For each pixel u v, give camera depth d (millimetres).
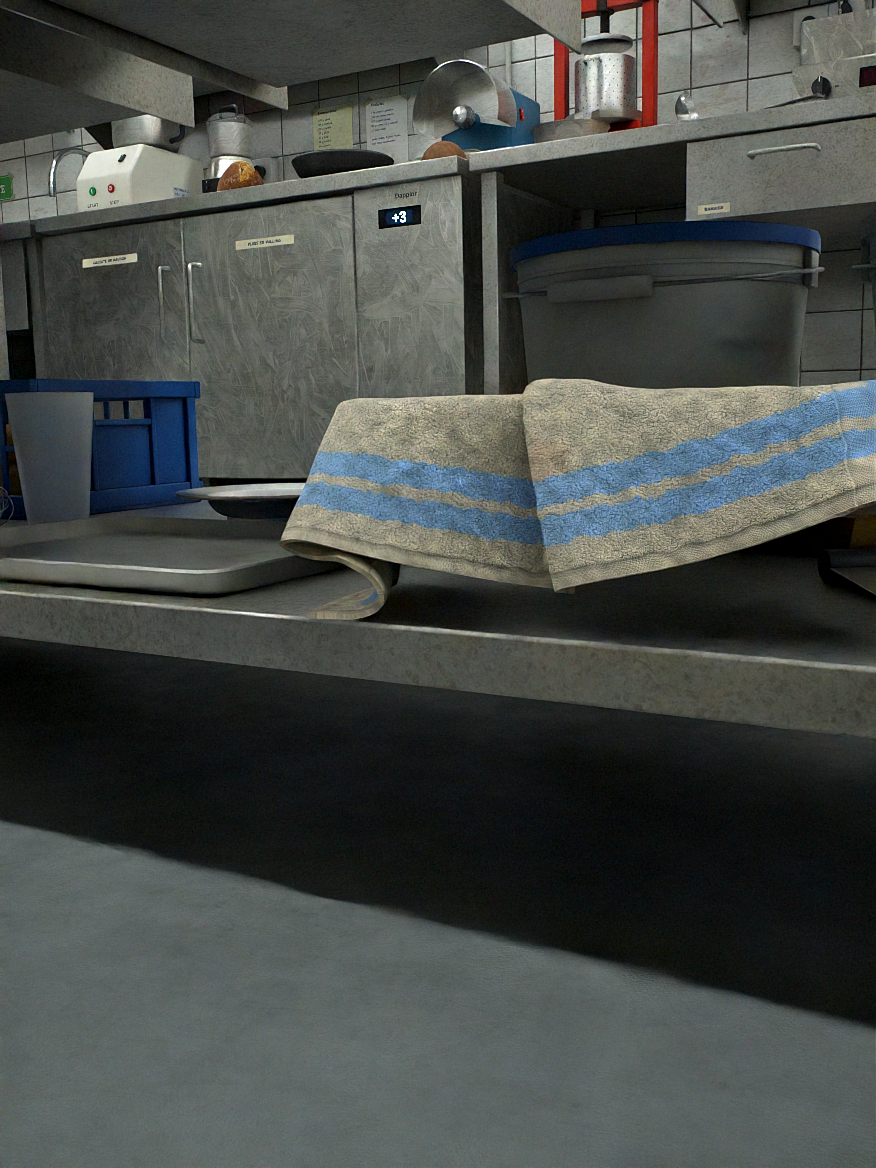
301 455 2913
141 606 742
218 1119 517
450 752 1062
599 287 940
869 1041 567
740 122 2244
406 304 2703
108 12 1104
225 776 1007
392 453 653
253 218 2885
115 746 1106
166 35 1175
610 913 717
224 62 1269
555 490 588
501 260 2598
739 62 2894
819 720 531
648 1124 506
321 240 2792
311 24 1151
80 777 1013
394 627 645
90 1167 485
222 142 3300
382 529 648
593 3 2788
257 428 2972
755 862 792
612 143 2379
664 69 2991
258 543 1043
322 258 2797
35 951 684
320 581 818
